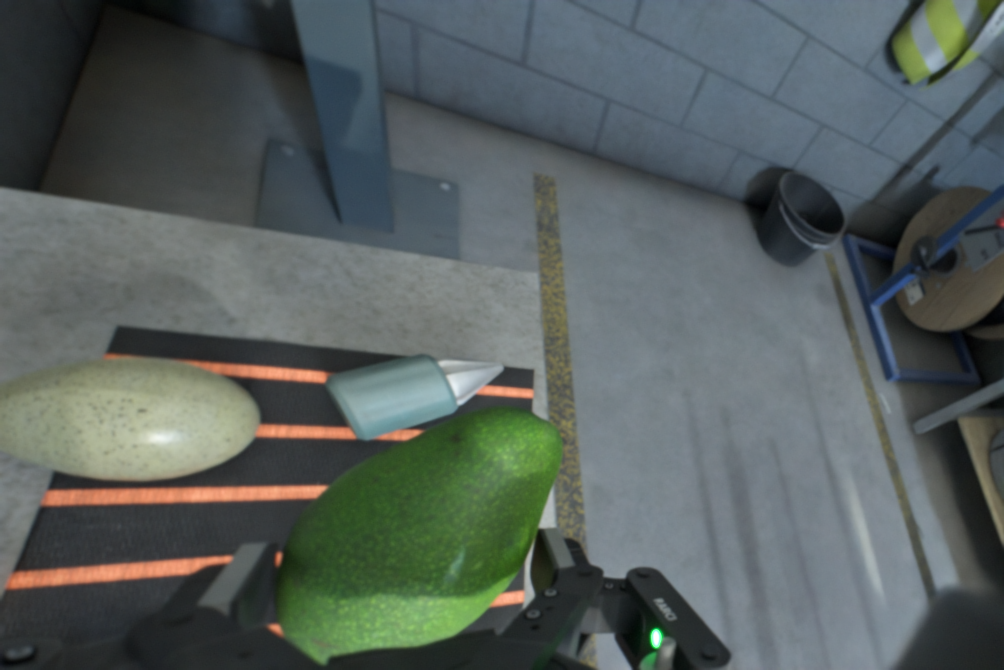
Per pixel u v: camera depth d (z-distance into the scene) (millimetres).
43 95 850
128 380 207
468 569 151
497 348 358
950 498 1984
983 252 1683
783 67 1476
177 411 213
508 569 165
